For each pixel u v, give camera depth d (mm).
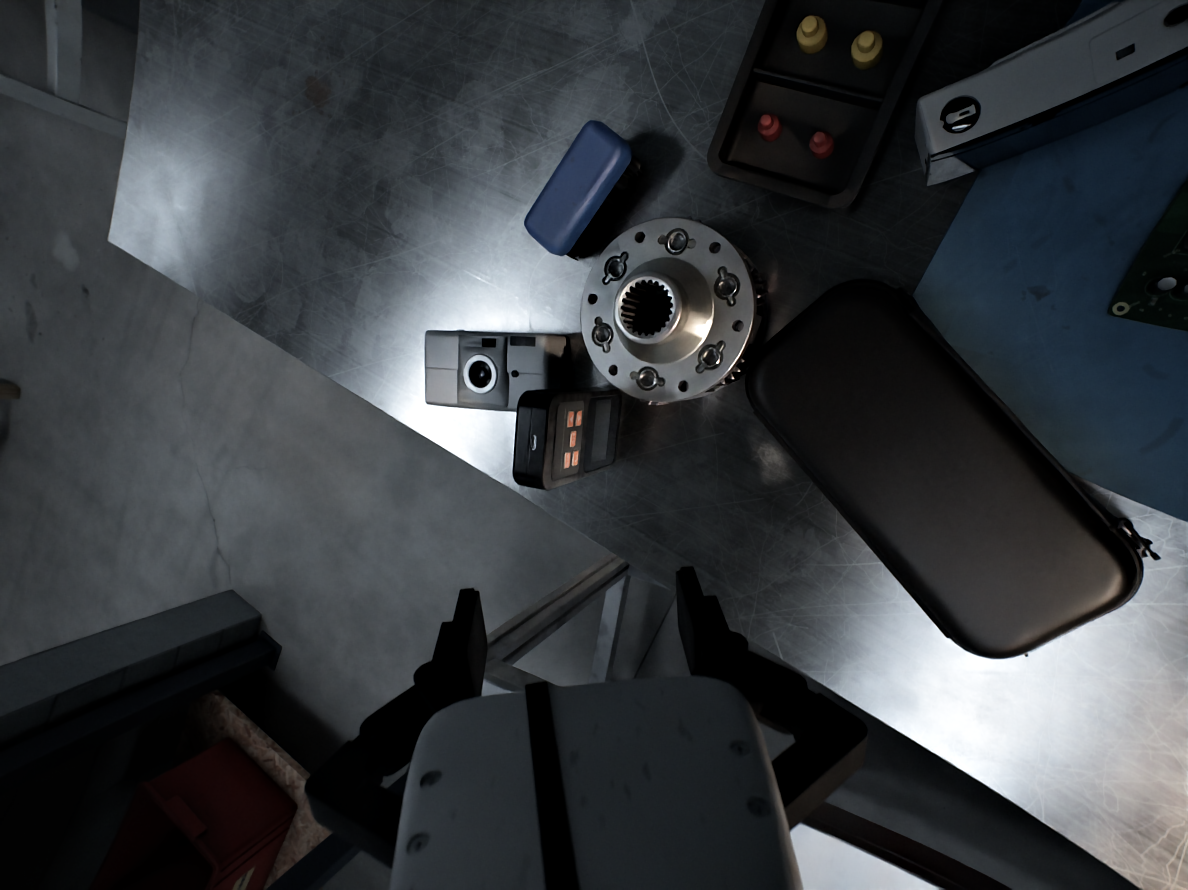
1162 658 382
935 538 383
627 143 447
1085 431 384
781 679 214
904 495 387
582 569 1528
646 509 501
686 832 153
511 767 173
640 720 186
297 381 1844
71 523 2356
